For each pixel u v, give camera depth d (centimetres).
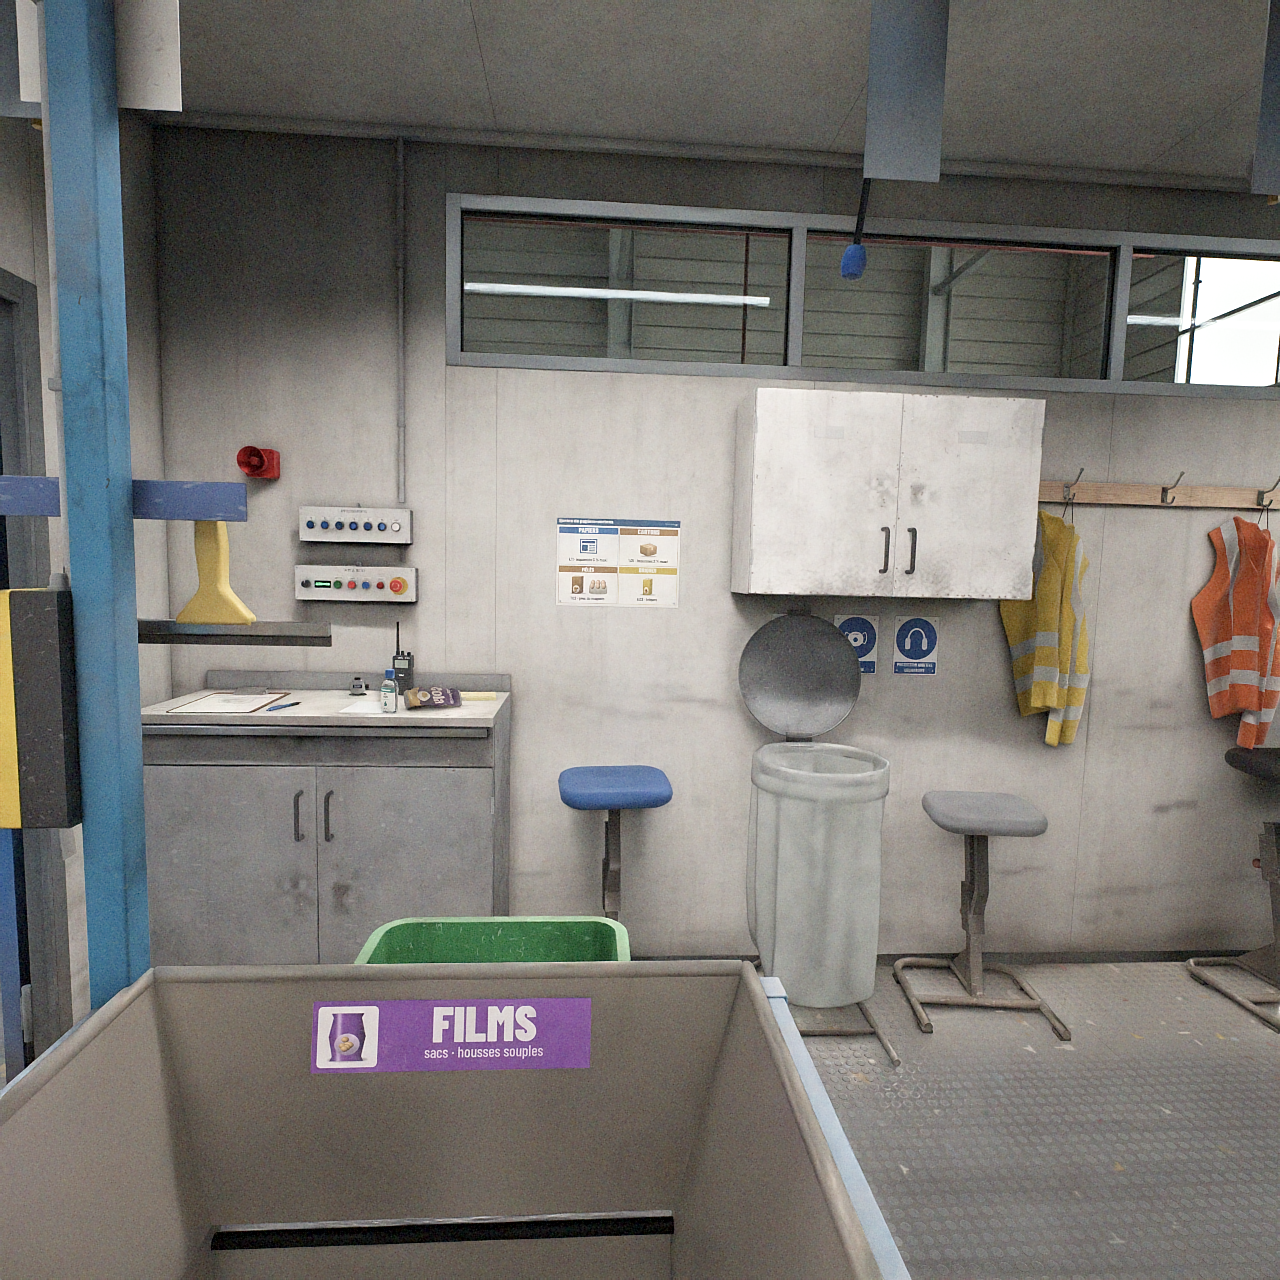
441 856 214.3
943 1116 196.5
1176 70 199.5
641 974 82.6
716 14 183.5
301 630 83.9
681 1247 76.2
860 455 224.3
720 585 255.6
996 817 238.4
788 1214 58.0
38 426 184.8
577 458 248.4
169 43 72.3
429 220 238.4
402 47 197.8
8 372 180.4
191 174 232.6
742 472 239.1
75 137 68.4
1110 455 260.2
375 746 210.1
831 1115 63.2
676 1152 81.7
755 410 223.1
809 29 187.8
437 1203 79.7
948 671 263.8
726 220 244.1
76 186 68.8
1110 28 185.0
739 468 244.1
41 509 75.0
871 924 270.9
